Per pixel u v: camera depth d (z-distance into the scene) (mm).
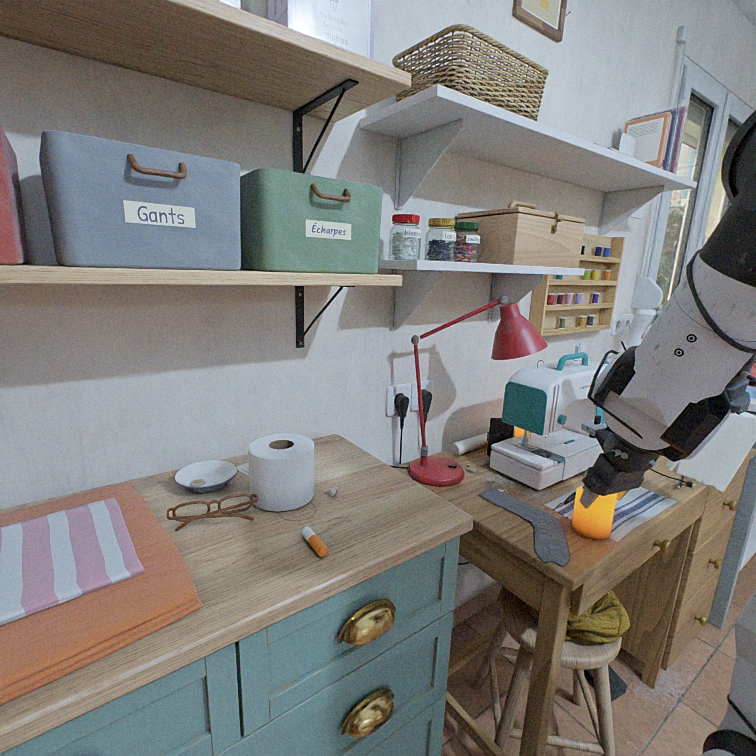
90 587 491
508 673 1422
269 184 645
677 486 1117
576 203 1501
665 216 1877
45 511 655
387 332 1129
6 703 398
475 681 1358
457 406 1357
